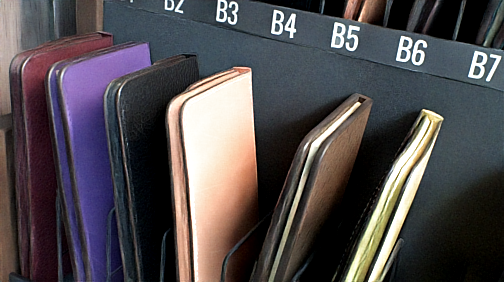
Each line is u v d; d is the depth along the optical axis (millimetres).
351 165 367
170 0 416
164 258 365
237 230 398
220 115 358
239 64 409
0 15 473
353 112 337
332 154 308
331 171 322
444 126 360
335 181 341
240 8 394
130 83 346
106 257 387
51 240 433
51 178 411
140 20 433
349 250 329
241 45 403
